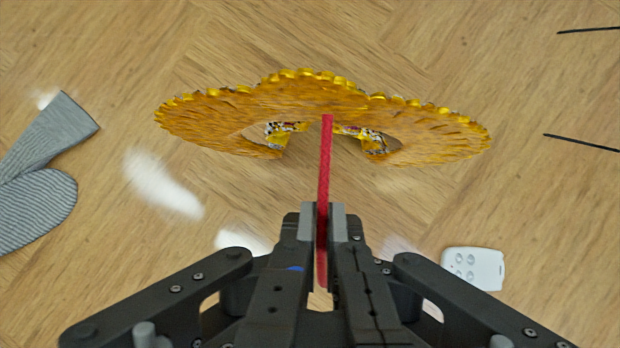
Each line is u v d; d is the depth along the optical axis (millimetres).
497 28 466
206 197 466
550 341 105
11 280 469
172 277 126
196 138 362
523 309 430
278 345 91
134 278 460
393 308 107
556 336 107
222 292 138
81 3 504
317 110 253
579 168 442
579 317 425
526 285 432
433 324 139
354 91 215
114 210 471
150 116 481
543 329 109
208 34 488
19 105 494
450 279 129
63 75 494
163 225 465
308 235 154
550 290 430
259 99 240
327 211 178
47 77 495
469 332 116
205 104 258
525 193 443
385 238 447
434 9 473
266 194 461
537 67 458
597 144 444
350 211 453
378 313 105
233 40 485
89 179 477
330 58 475
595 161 442
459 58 465
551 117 450
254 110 263
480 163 450
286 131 322
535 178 444
